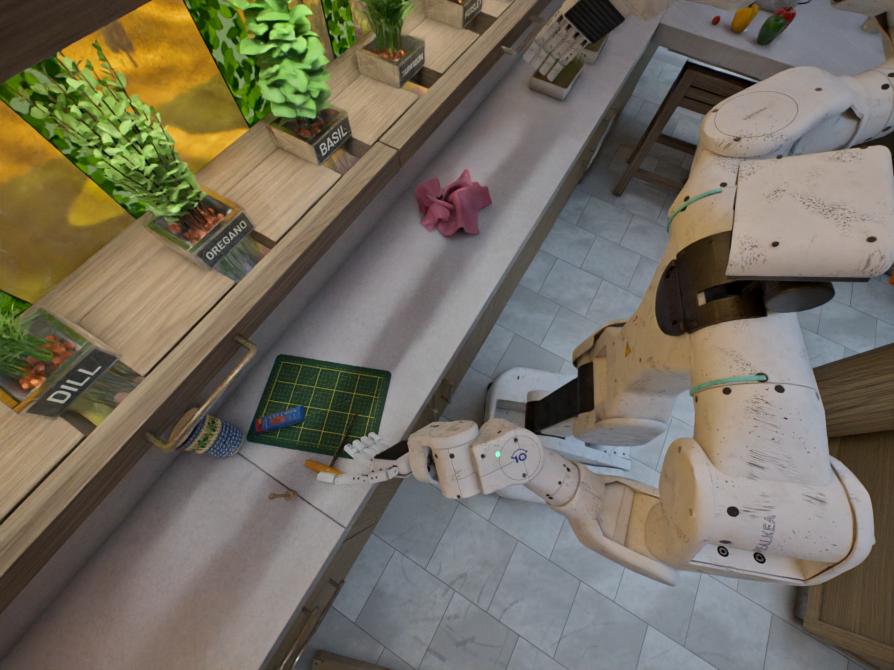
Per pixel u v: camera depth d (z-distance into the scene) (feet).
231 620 2.232
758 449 1.086
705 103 5.787
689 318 1.329
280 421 2.651
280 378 2.862
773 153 1.409
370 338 3.036
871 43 5.140
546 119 4.251
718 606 4.846
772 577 1.218
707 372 1.217
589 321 6.560
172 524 2.434
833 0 1.452
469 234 3.518
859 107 1.387
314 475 2.586
